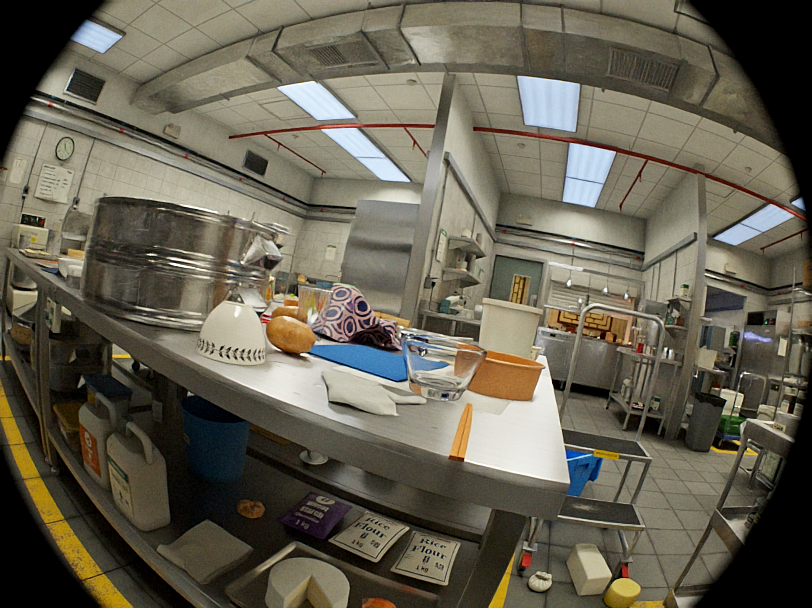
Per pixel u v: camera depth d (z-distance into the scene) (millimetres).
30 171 2538
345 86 3942
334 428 402
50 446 908
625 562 1034
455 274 3956
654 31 1600
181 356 498
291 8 2459
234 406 456
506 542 353
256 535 898
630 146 3615
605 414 4343
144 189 4432
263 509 1021
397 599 708
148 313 624
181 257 649
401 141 5435
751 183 2864
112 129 3582
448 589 813
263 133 5414
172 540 729
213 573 667
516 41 2141
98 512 879
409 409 503
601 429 3569
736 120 1744
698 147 2894
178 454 1205
